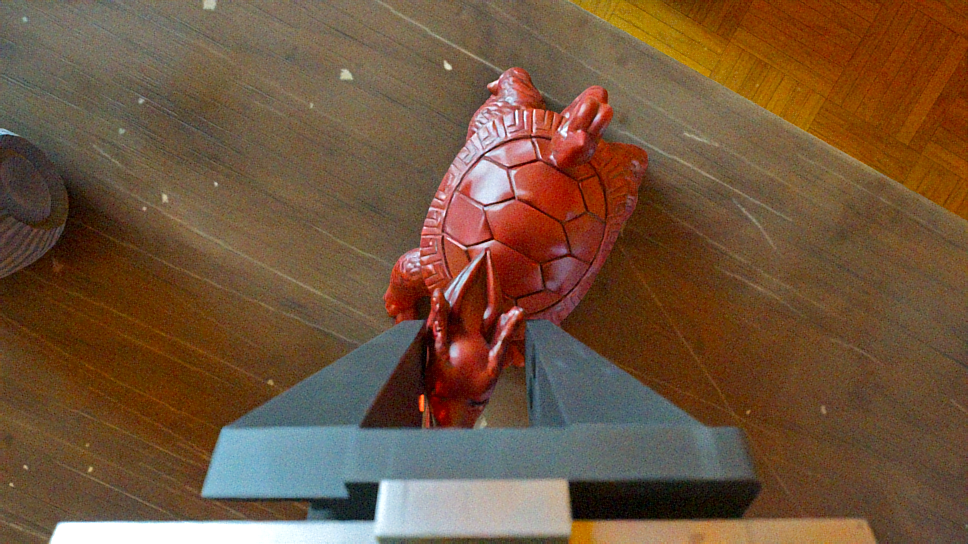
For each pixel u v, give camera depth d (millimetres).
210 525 77
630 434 79
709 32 961
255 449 83
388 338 151
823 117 981
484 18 227
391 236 238
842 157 236
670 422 86
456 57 229
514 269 191
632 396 99
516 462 77
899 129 985
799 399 249
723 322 244
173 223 236
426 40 228
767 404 249
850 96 977
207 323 241
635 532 75
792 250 240
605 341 244
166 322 241
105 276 238
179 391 245
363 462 77
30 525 252
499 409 248
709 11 956
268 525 76
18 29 225
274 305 241
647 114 232
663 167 235
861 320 244
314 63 228
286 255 238
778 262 241
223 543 75
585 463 76
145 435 247
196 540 75
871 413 250
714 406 249
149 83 229
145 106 230
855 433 251
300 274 239
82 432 247
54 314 240
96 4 225
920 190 999
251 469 81
